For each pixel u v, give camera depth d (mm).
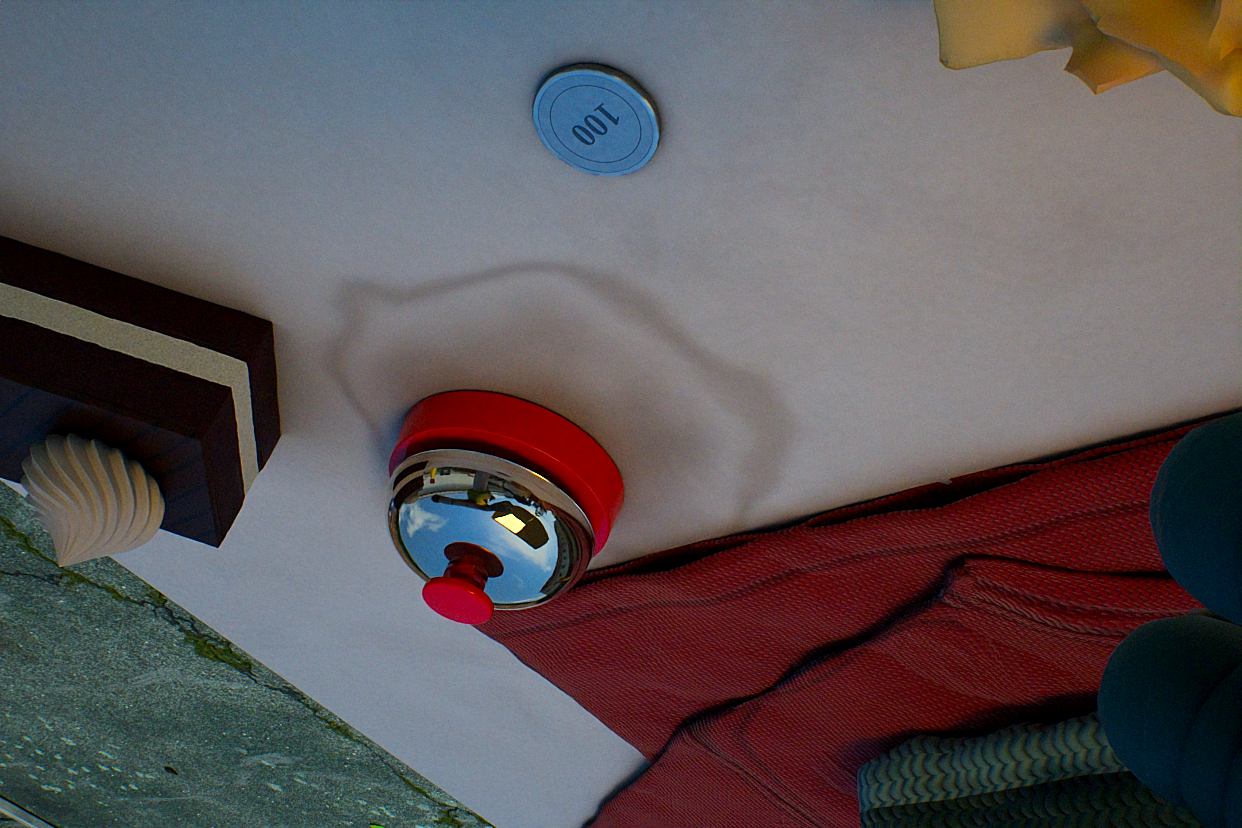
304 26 258
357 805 2822
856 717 388
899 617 346
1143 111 222
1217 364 260
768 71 236
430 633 445
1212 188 230
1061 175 236
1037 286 257
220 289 331
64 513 312
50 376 314
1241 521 75
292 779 2810
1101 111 224
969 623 336
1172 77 216
